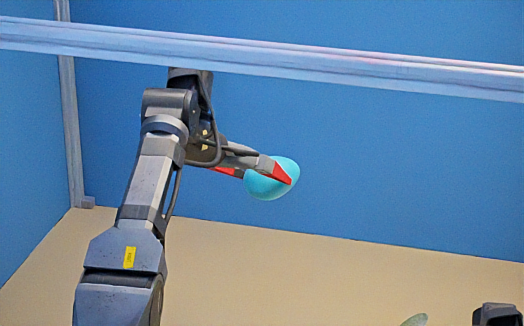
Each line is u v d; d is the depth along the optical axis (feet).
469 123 6.864
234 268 7.121
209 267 7.133
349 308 6.759
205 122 5.430
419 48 6.757
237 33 7.013
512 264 7.123
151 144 4.969
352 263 7.152
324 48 3.150
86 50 3.275
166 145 4.961
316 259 7.194
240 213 7.514
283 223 7.462
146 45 3.221
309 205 7.361
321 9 6.815
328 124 7.101
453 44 6.696
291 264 7.151
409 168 7.080
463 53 6.702
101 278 4.552
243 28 6.990
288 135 7.200
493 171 6.948
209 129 5.419
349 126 7.070
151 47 3.219
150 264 4.564
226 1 6.948
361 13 6.762
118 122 7.474
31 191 7.199
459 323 6.626
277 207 7.426
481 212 7.075
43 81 7.178
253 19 6.950
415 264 7.135
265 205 7.443
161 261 4.602
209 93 5.422
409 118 6.949
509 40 6.602
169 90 5.129
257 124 7.225
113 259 4.589
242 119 7.237
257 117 7.205
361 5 6.743
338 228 7.374
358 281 6.989
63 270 7.124
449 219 7.149
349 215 7.316
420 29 6.710
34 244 7.322
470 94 3.037
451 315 6.691
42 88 7.176
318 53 3.122
